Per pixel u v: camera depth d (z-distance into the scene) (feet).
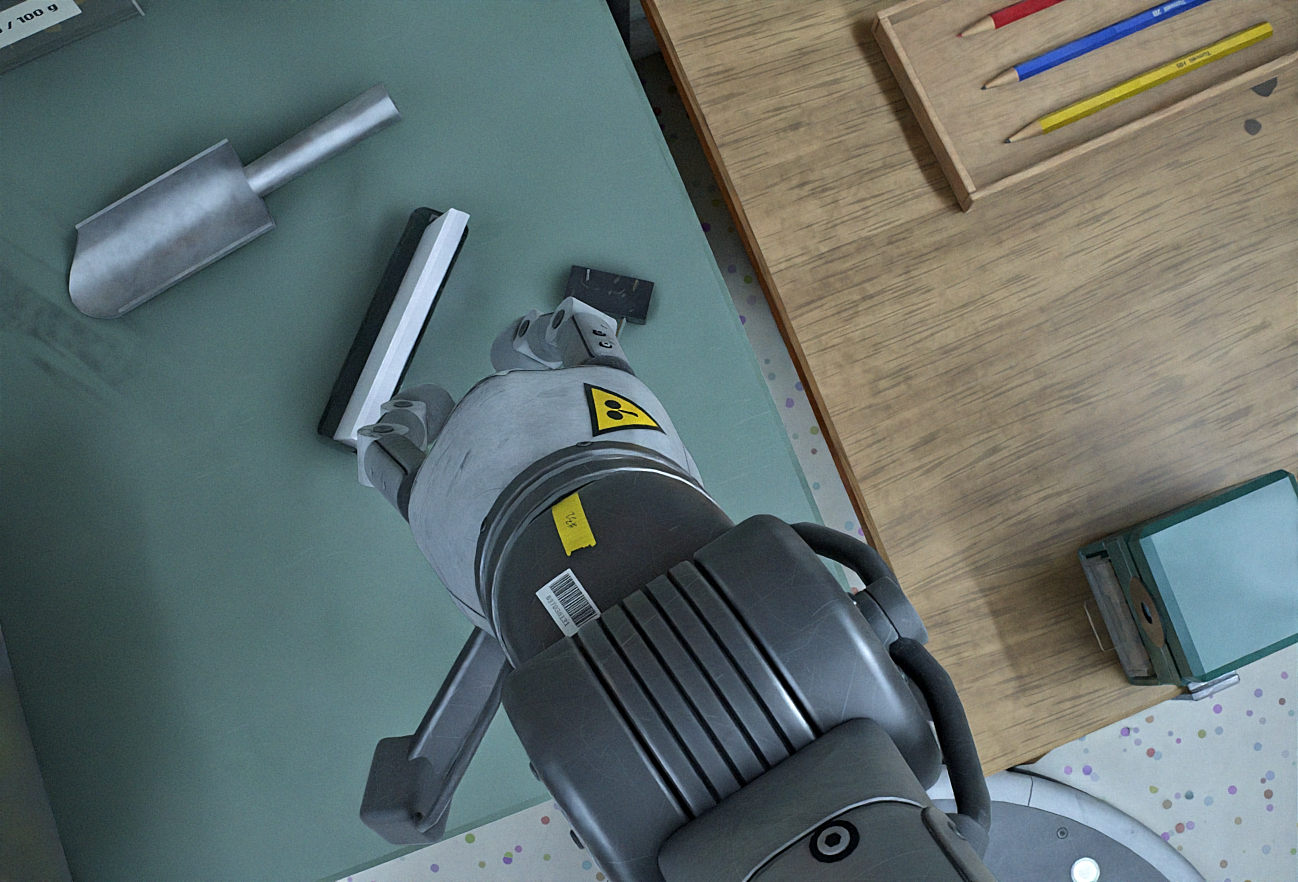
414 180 2.420
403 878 5.220
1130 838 4.443
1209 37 2.896
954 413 2.844
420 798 1.592
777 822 1.014
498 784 2.332
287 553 2.366
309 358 2.394
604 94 2.431
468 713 1.608
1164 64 2.878
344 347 2.396
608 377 1.576
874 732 1.071
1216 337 2.854
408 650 2.351
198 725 2.342
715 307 2.398
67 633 2.357
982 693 2.795
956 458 2.836
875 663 1.096
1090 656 2.800
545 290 2.402
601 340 1.674
